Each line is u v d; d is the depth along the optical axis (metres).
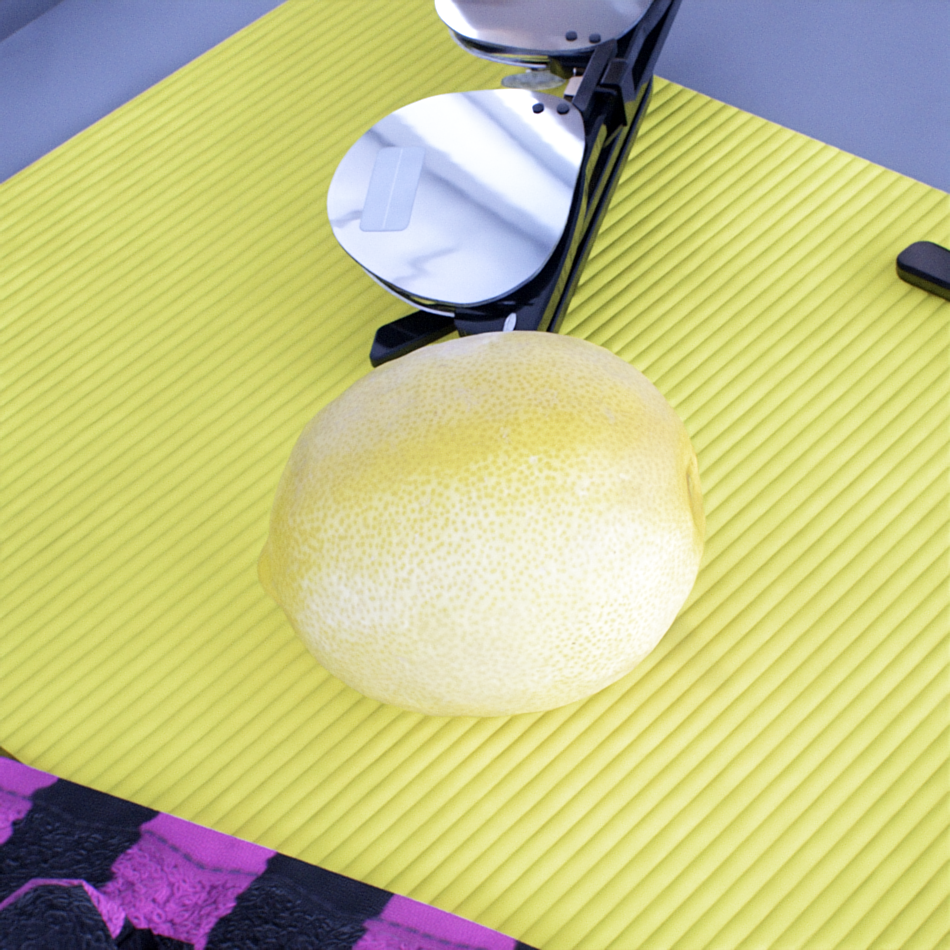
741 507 0.410
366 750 0.379
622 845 0.359
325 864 0.363
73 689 0.395
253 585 0.409
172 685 0.394
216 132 0.512
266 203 0.491
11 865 0.364
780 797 0.362
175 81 0.529
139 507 0.427
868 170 0.477
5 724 0.391
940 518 0.402
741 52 0.520
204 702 0.390
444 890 0.356
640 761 0.371
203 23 0.554
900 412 0.423
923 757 0.365
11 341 0.466
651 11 0.485
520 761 0.373
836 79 0.509
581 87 0.462
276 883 0.355
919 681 0.376
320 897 0.352
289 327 0.460
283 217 0.486
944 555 0.396
